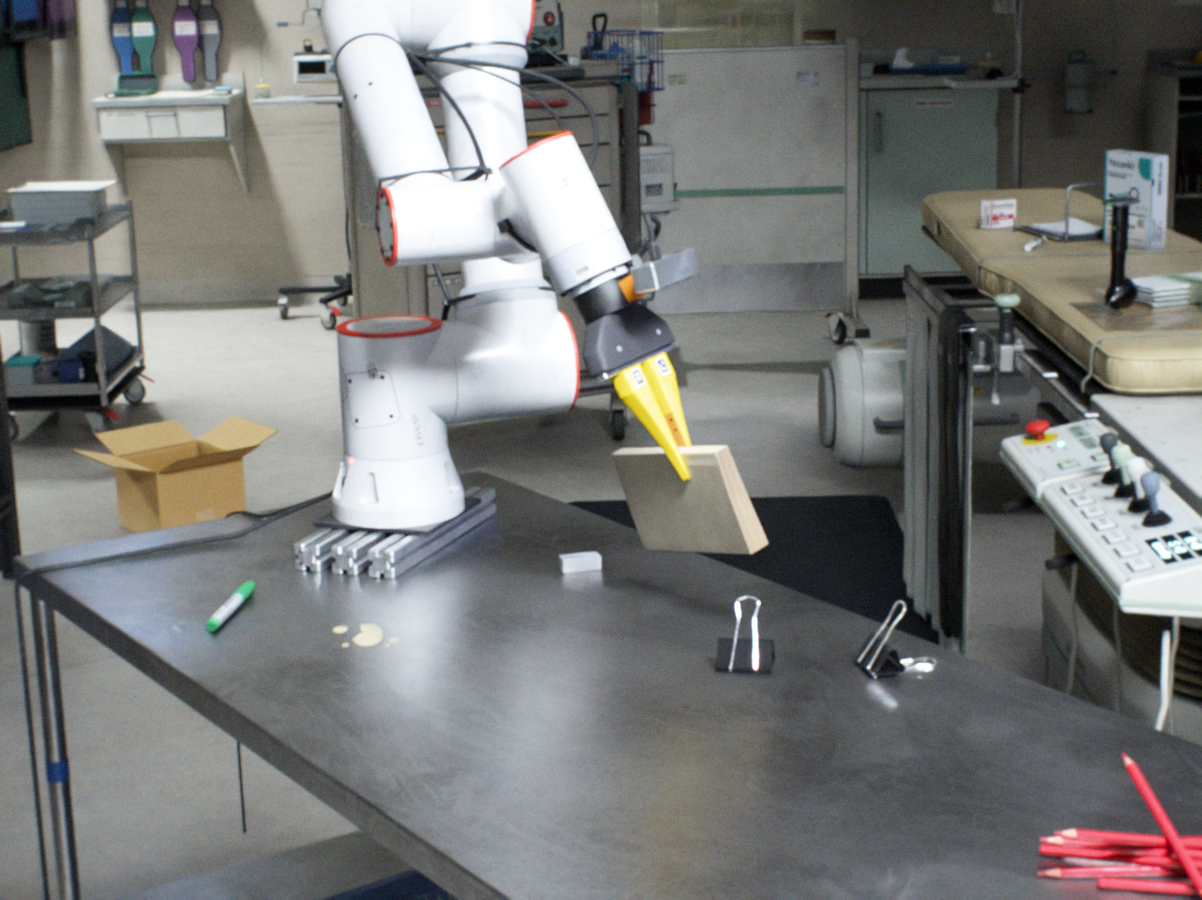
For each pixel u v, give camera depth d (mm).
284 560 2329
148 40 8784
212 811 3814
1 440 5147
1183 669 3068
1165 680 2537
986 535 5376
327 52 8368
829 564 5130
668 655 1993
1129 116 8992
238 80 8893
